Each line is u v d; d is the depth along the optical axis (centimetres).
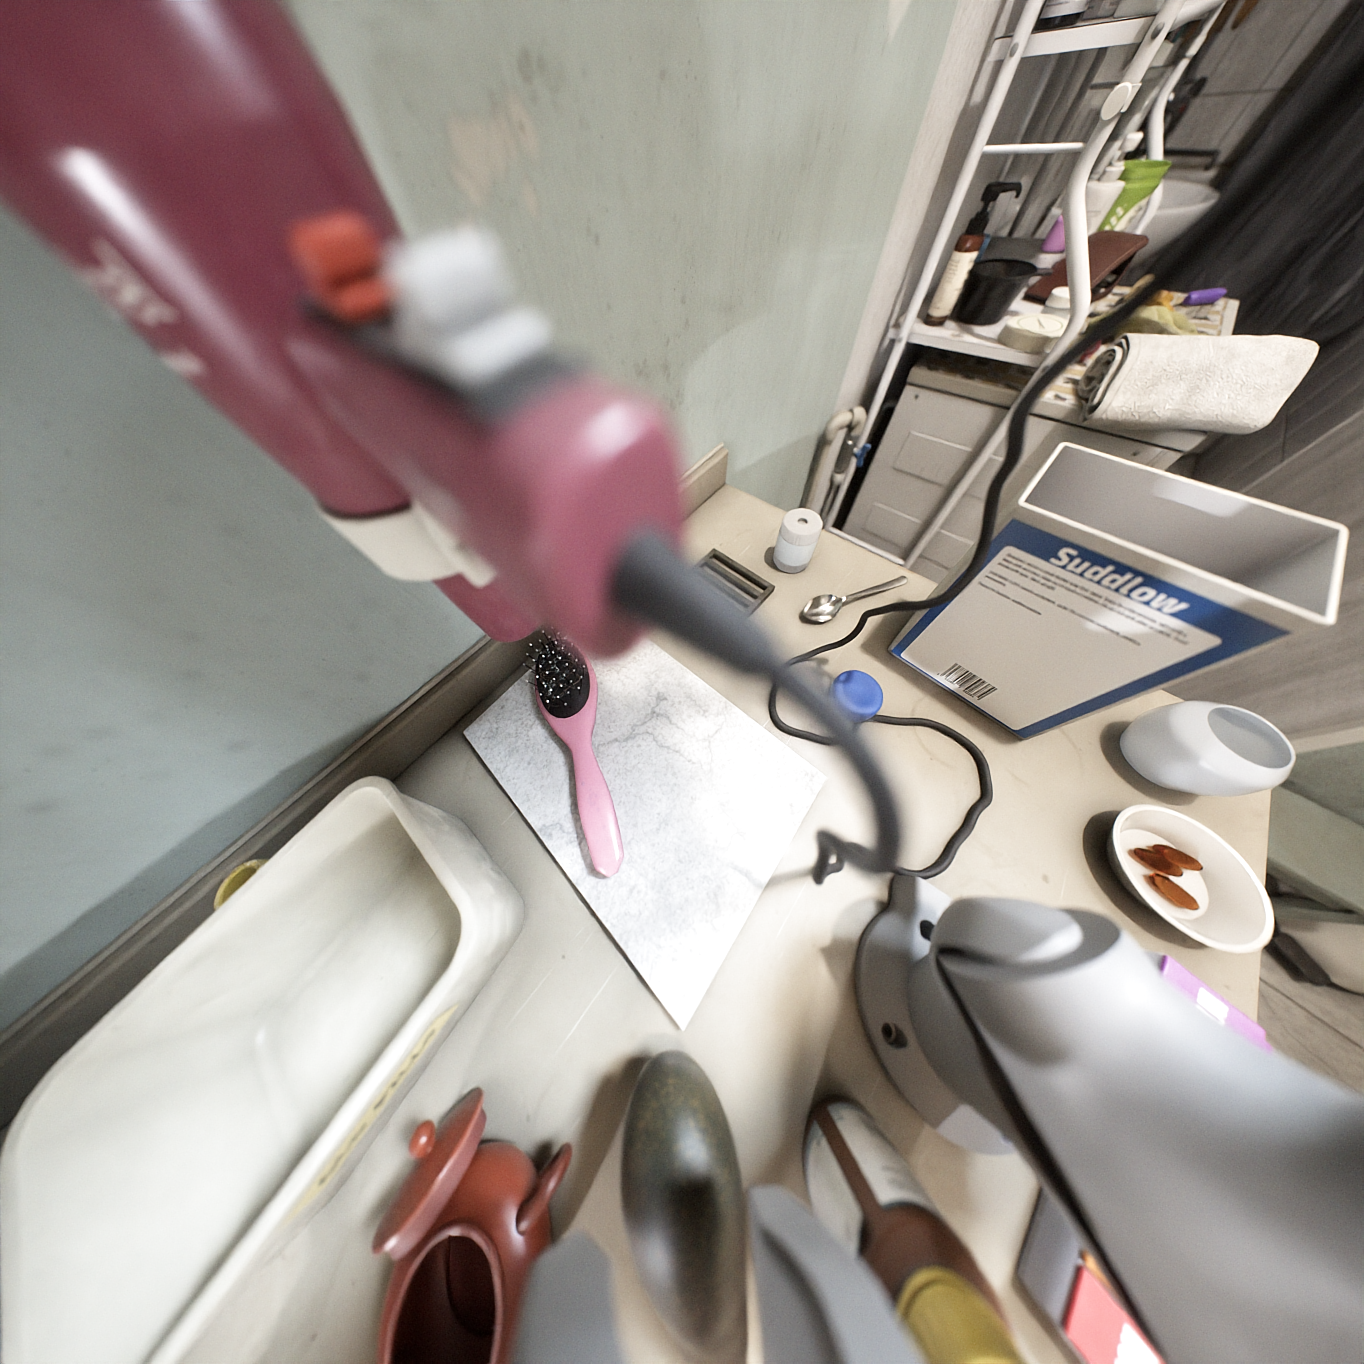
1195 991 17.9
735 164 26.1
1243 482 131.9
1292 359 42.2
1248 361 43.3
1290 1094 8.3
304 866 20.2
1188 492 19.0
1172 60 136.7
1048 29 38.7
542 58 16.3
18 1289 12.4
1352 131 110.8
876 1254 11.9
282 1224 14.2
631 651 6.7
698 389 35.6
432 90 14.5
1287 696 79.7
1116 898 22.0
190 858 22.6
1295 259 129.6
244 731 21.2
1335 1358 7.3
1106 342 62.5
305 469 10.9
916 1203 12.7
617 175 20.9
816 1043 20.0
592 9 16.7
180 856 22.1
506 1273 14.6
